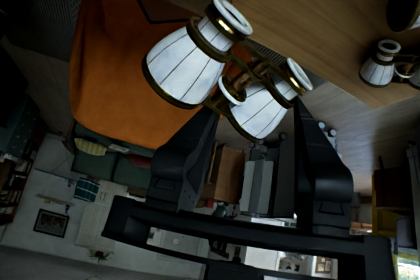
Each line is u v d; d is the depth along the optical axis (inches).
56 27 57.04
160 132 28.88
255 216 94.50
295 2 9.53
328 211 4.21
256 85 5.88
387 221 108.89
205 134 5.92
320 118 77.51
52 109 126.73
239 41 4.35
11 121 105.95
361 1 8.61
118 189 179.06
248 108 5.87
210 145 6.59
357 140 86.74
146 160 109.52
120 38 27.49
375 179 94.09
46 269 136.10
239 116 6.01
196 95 4.91
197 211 221.82
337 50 11.54
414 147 75.94
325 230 4.07
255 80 5.11
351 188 4.07
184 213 4.87
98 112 26.64
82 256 175.24
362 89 13.99
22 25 57.98
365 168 115.85
